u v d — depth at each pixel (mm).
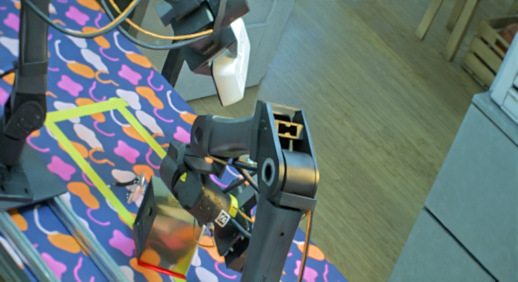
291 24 5615
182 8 2344
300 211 2111
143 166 2726
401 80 5732
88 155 2661
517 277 3936
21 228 2393
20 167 2456
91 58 2939
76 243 2437
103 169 2650
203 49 2430
